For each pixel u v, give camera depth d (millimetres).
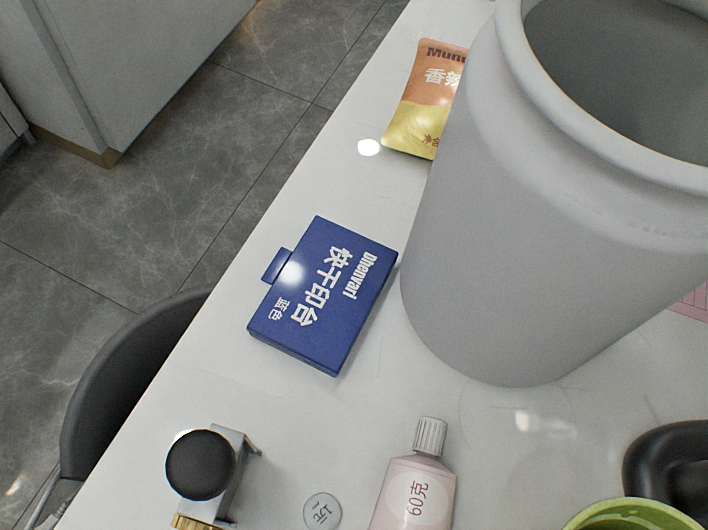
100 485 307
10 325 1273
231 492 293
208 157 1523
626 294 209
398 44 482
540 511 312
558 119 165
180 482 218
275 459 318
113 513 300
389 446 325
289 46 1739
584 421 337
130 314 1301
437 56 452
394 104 449
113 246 1382
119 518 300
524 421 335
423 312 323
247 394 335
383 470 318
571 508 313
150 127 1562
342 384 341
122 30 1221
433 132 415
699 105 256
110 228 1405
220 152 1533
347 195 405
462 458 324
